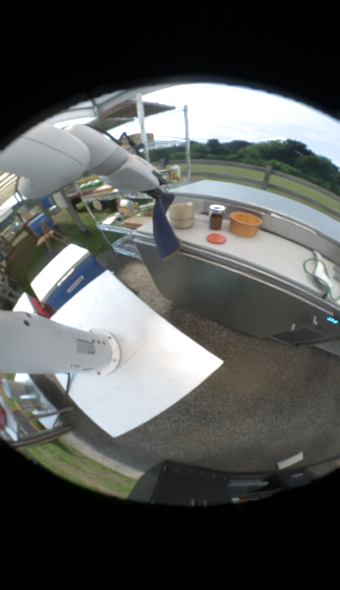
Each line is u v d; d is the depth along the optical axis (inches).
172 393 8.14
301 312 17.83
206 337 44.88
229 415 29.87
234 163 62.43
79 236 81.86
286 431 21.61
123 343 10.16
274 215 15.49
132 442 21.82
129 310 11.66
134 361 9.43
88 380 8.22
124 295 12.44
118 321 11.14
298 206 18.76
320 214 18.32
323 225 15.18
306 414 24.54
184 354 9.76
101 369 8.51
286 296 16.80
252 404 31.47
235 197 17.94
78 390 7.53
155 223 14.36
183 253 19.75
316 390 29.96
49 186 2.26
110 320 11.18
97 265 42.30
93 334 8.68
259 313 24.98
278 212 15.79
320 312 15.24
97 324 10.96
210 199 19.34
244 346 42.73
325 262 16.44
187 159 20.86
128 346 10.05
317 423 19.65
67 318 11.19
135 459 15.23
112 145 2.99
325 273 15.24
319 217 17.08
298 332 26.65
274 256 16.59
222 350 42.43
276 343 42.41
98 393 7.68
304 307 16.50
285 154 662.13
